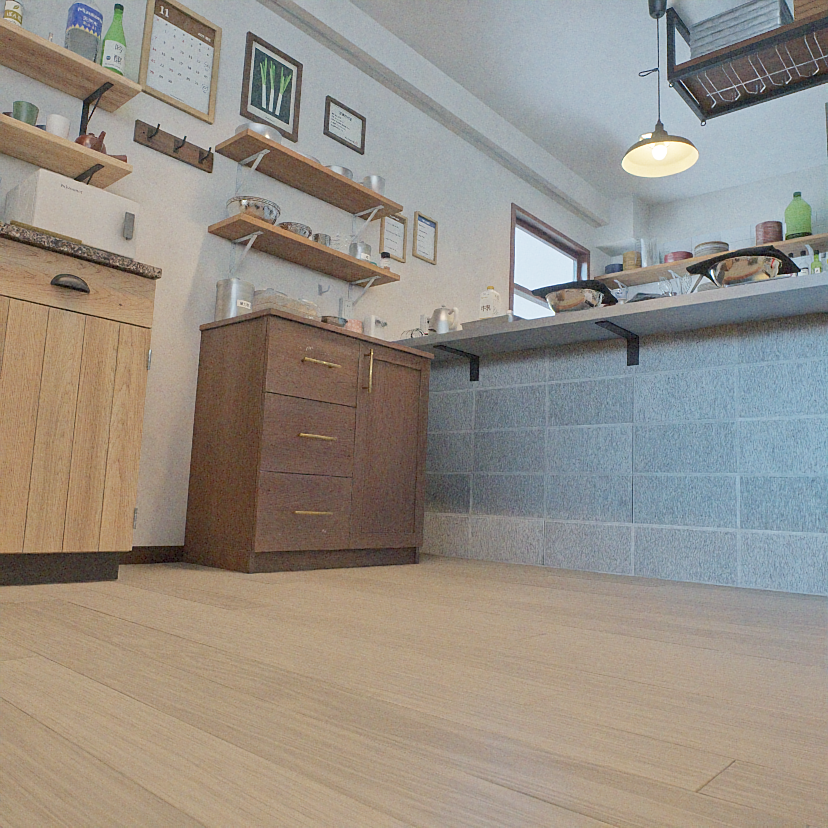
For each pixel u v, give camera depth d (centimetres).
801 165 445.5
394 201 350.2
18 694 84.6
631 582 249.0
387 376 278.2
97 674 95.7
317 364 249.9
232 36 281.0
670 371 273.3
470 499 329.7
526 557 305.8
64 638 117.2
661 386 274.9
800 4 276.2
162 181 254.7
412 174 361.8
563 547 294.5
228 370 248.1
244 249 269.5
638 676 108.3
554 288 281.4
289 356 240.6
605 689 99.9
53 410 180.9
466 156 398.6
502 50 346.3
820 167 443.6
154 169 252.5
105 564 195.1
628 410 282.8
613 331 275.2
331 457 252.7
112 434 192.5
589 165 459.8
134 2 249.4
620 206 503.6
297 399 242.3
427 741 75.1
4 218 209.1
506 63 356.5
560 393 304.5
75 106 231.8
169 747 69.7
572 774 67.3
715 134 414.1
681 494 264.5
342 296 320.0
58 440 181.5
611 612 174.7
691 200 498.1
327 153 317.4
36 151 211.7
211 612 149.9
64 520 181.7
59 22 228.8
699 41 303.3
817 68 297.7
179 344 256.8
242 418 238.9
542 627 149.7
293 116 302.1
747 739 79.5
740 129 407.2
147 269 200.6
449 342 310.1
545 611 172.1
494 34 334.5
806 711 91.8
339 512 254.2
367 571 250.0
